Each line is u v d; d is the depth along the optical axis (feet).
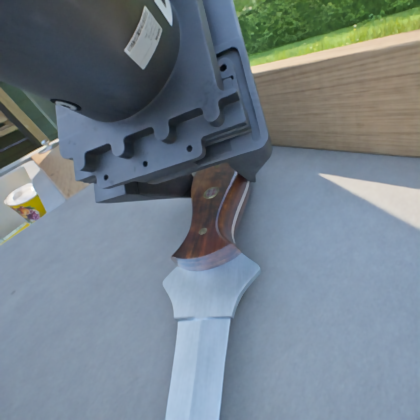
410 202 0.384
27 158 2.165
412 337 0.251
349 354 0.258
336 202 0.439
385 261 0.323
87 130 0.289
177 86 0.253
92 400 0.312
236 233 0.465
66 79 0.192
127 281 0.464
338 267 0.340
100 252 0.574
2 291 0.587
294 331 0.294
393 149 0.474
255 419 0.243
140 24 0.199
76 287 0.502
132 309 0.407
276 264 0.379
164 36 0.231
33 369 0.380
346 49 0.438
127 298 0.430
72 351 0.382
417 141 0.435
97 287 0.480
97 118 0.269
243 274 0.332
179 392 0.248
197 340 0.282
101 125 0.283
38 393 0.346
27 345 0.424
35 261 0.646
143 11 0.199
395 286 0.295
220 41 0.331
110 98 0.230
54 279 0.552
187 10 0.260
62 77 0.188
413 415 0.210
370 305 0.288
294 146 0.645
